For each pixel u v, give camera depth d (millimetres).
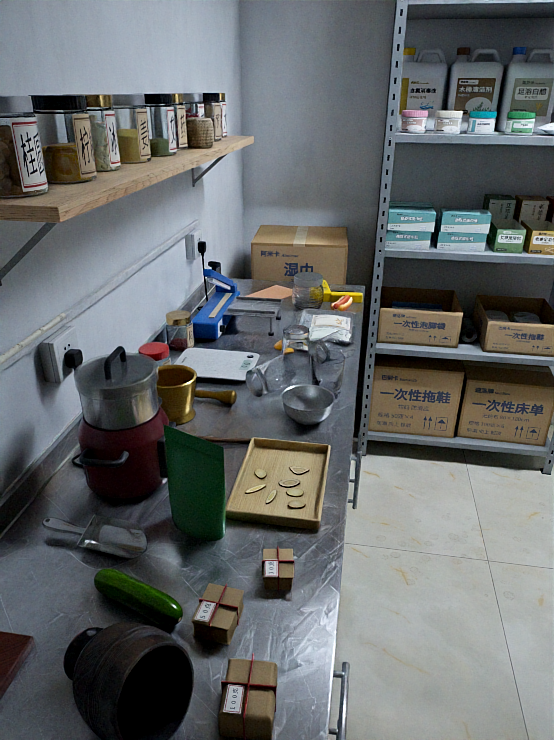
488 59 2250
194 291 1987
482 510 2307
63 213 761
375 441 2755
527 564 2045
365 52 2309
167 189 1667
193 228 1897
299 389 1352
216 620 779
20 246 986
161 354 1395
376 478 2493
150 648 625
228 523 999
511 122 1979
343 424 1297
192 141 1470
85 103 908
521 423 2482
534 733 1507
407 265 2666
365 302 2781
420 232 2186
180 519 966
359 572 2006
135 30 1370
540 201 2299
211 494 917
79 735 670
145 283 1558
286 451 1192
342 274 2326
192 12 1760
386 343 2433
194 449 918
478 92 2107
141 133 1158
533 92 2078
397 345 2415
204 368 1512
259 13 2310
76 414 1231
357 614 1846
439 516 2273
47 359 1072
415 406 2523
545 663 1692
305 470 1125
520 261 2141
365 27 2271
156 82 1523
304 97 2421
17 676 737
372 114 2406
